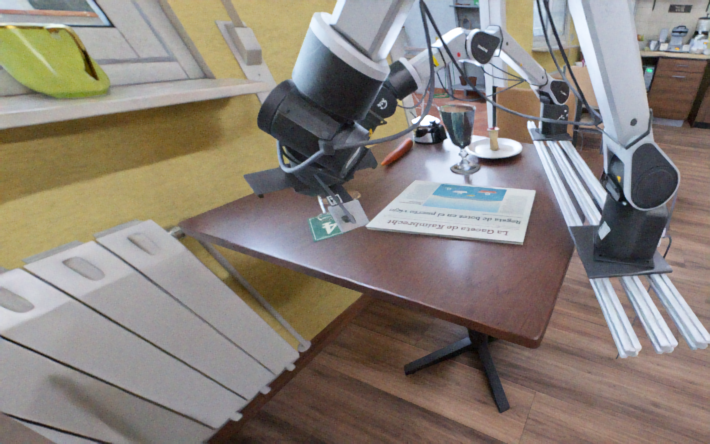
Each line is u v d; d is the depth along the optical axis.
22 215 0.475
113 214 0.563
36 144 0.472
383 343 1.129
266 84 0.644
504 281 0.395
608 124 0.300
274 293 0.887
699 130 3.922
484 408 0.949
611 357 1.115
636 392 1.009
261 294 0.852
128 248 0.527
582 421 0.928
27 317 0.441
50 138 0.483
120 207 0.569
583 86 2.023
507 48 0.634
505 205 0.552
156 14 0.572
